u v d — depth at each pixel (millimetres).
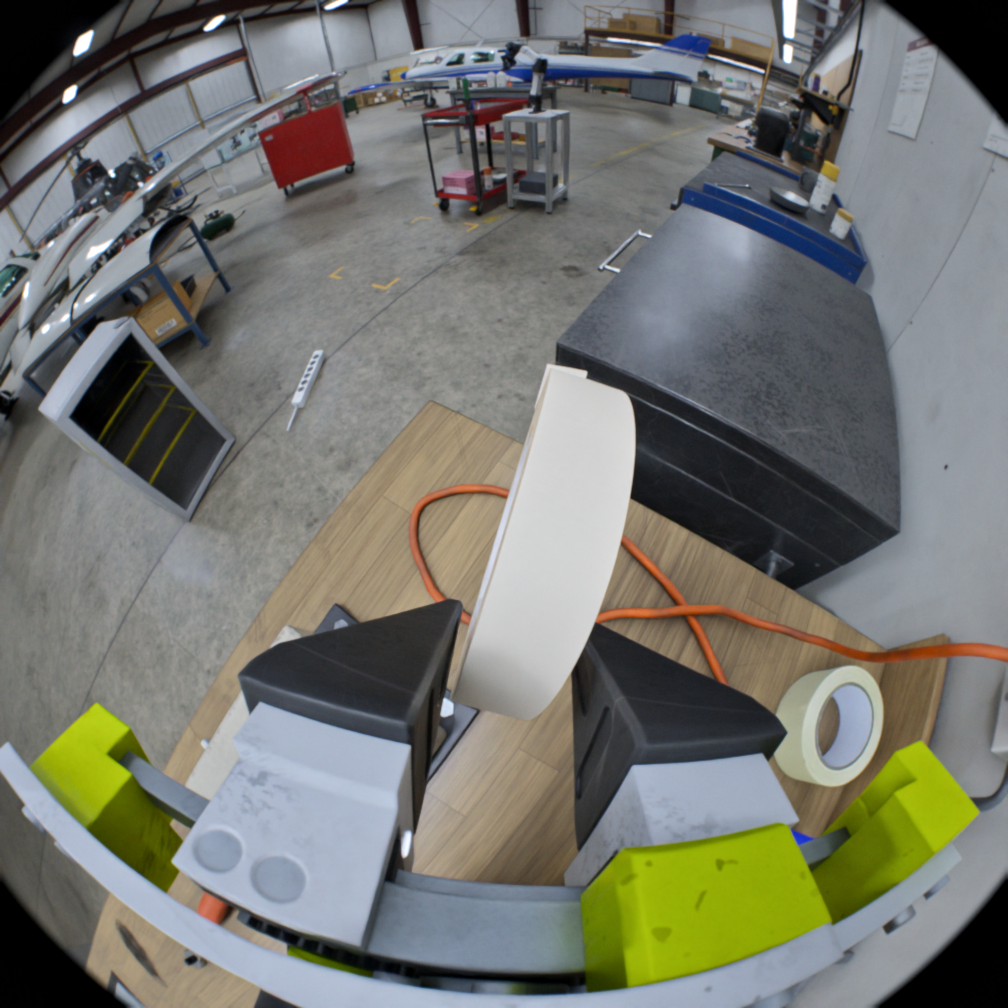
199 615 1274
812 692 244
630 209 2559
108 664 1154
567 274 2068
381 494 409
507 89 2602
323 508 1459
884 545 396
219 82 6583
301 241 2700
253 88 8020
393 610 353
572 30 7487
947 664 188
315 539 390
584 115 5156
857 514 344
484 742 295
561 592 68
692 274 522
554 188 2477
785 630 289
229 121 3762
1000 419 184
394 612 352
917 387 394
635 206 2595
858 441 367
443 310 1960
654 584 348
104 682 1110
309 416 1685
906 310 449
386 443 1577
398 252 2342
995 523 177
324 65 9528
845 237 685
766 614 323
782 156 1282
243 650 337
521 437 1546
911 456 384
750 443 390
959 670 168
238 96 7845
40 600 1301
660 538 368
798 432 377
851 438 370
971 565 202
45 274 1582
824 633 305
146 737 1015
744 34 4591
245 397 1802
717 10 4170
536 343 1790
